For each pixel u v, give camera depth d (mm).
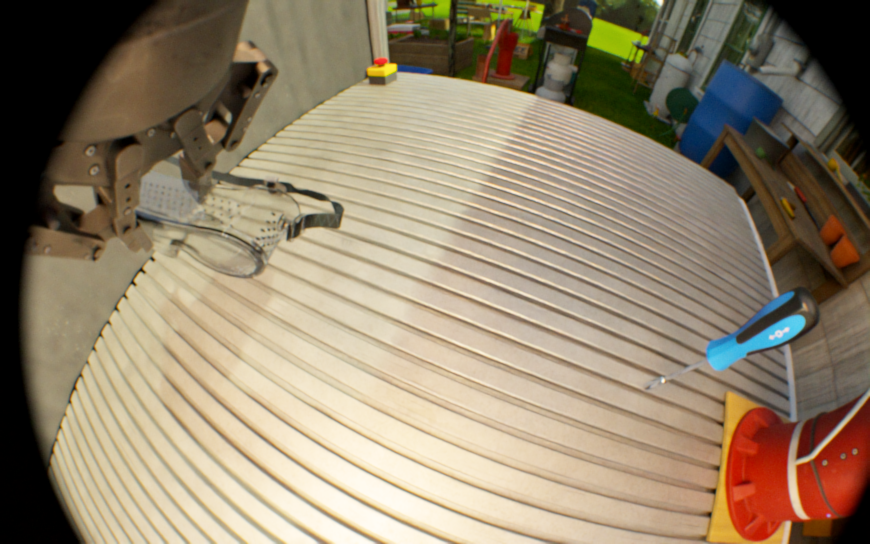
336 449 272
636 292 372
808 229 637
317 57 522
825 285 650
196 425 251
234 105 90
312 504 237
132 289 330
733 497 218
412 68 2367
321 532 220
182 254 369
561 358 324
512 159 500
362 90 672
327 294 358
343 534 222
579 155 539
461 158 500
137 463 209
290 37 415
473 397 296
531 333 334
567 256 399
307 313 330
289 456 259
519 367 314
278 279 351
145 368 271
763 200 804
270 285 346
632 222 443
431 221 408
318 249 377
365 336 334
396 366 307
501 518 239
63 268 185
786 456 178
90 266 239
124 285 322
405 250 382
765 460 206
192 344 309
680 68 2181
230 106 90
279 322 335
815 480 126
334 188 441
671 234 441
